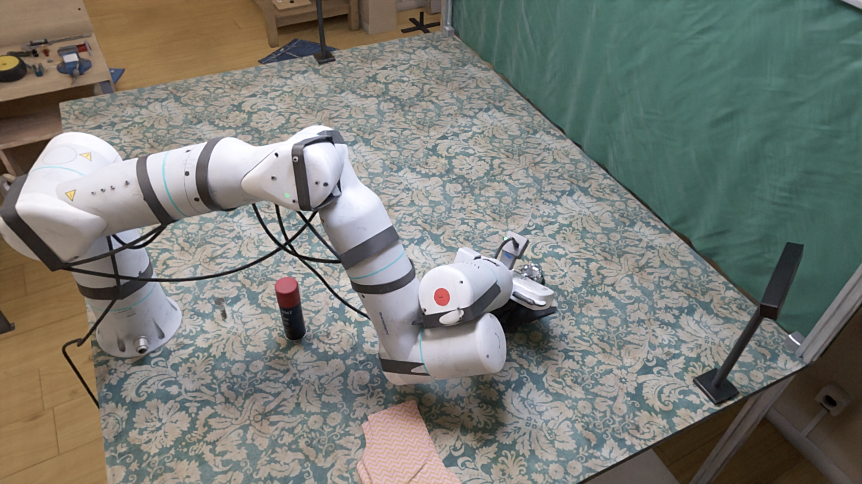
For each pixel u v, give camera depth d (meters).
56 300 2.419
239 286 1.349
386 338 1.042
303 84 1.973
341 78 2.009
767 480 1.987
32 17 2.318
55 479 1.914
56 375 2.177
